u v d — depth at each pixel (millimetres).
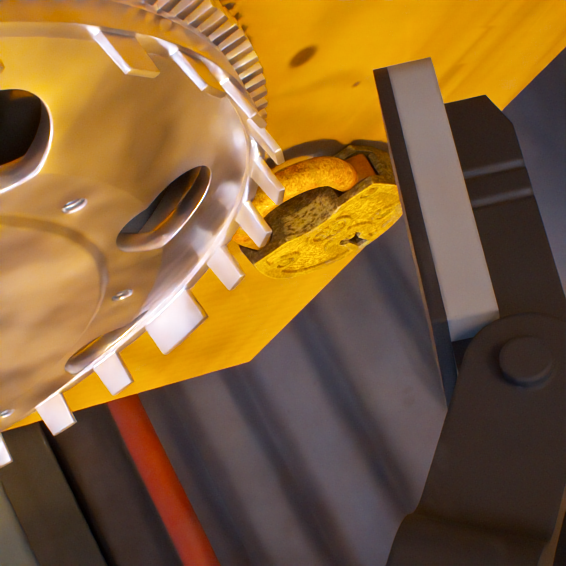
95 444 1018
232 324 582
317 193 471
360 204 477
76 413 1027
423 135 150
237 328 591
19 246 332
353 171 462
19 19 271
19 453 1016
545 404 128
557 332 132
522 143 680
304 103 421
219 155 367
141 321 460
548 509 123
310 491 832
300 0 363
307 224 474
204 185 377
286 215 475
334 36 391
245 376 862
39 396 441
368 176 465
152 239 380
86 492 1018
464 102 157
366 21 392
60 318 387
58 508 1009
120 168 328
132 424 643
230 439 893
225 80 335
